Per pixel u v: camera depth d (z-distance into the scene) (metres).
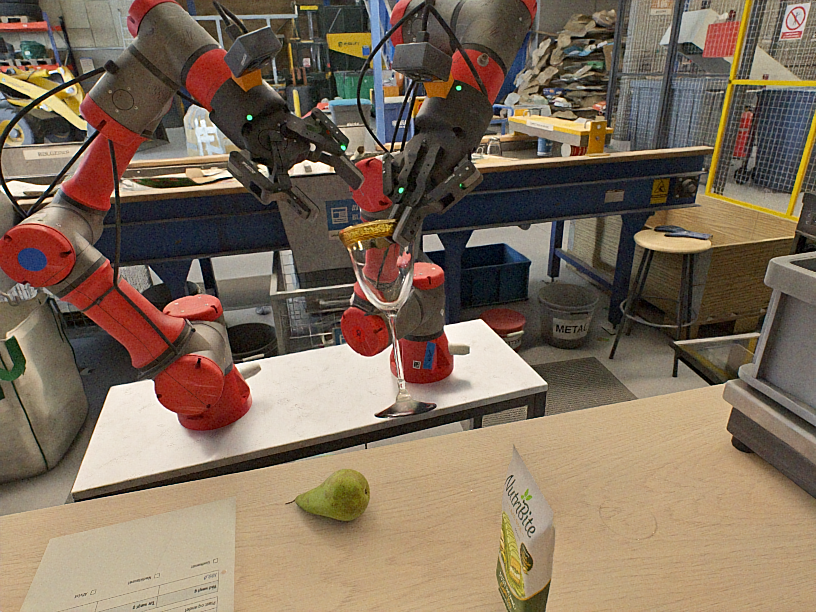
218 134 8.790
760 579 0.519
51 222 0.608
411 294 0.855
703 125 5.402
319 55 17.562
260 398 0.935
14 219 1.863
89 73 0.539
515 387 0.938
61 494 1.874
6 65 13.140
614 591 0.513
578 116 10.122
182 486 0.665
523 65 12.238
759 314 2.731
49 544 0.588
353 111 5.948
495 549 0.562
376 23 2.657
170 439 0.839
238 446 0.817
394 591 0.521
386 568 0.545
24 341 1.856
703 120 5.177
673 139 5.726
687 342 2.117
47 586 0.540
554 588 0.518
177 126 14.845
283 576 0.541
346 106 5.894
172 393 0.694
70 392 2.086
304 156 0.576
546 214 2.413
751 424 0.656
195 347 0.710
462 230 2.301
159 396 0.697
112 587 0.535
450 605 0.505
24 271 0.589
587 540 0.568
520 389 0.932
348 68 17.699
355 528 0.594
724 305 2.648
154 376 0.676
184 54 0.542
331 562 0.554
